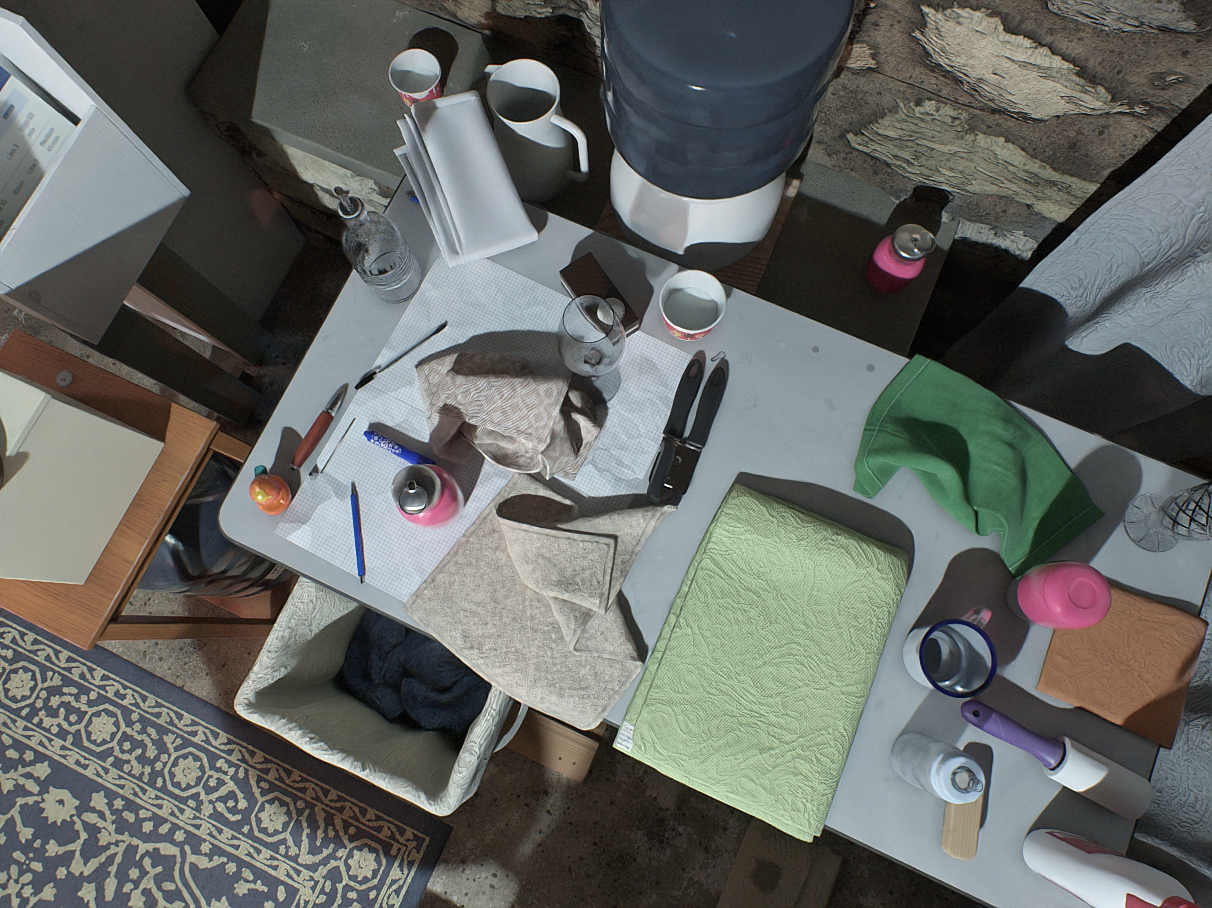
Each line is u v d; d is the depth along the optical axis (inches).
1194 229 38.62
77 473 39.05
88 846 66.51
